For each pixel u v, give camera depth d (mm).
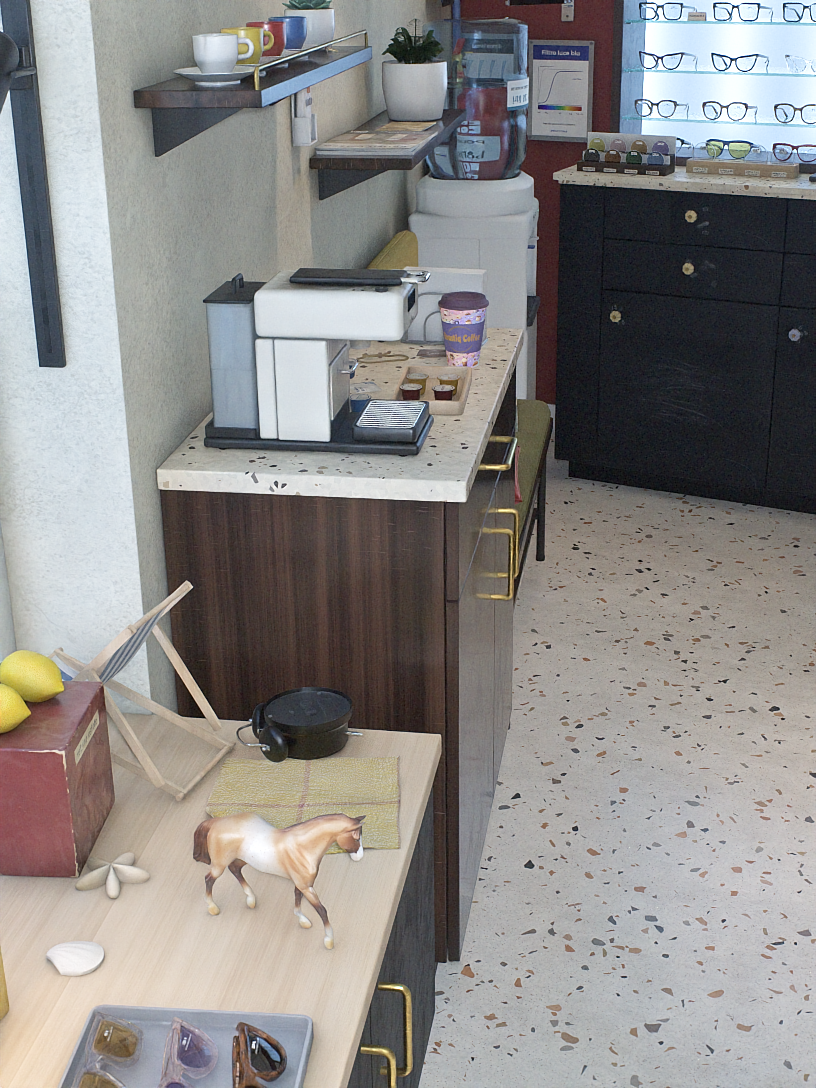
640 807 2893
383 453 2109
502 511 2581
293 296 2046
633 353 4320
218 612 2159
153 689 2123
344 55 2398
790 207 3975
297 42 2341
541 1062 2247
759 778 2984
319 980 1577
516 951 2492
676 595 3803
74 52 1794
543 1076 2219
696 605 3745
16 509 2036
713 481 4340
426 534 2061
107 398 1954
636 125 4466
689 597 3790
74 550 2045
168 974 1589
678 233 4139
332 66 2290
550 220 4779
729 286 4124
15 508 2036
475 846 2474
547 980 2422
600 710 3253
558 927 2550
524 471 3353
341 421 2185
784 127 4315
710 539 4145
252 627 2159
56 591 2073
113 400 1953
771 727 3172
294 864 1598
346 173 2965
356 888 1727
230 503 2092
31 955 1622
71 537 2038
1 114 1836
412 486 2030
